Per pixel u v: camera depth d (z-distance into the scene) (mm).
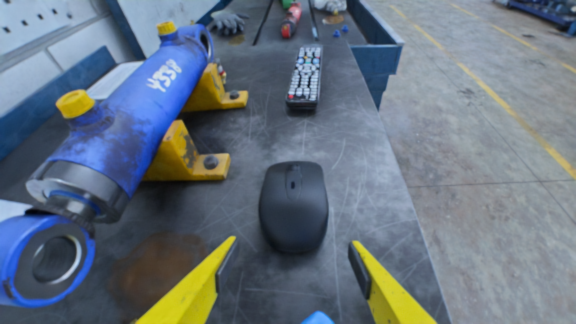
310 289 173
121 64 544
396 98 1858
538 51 2366
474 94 1836
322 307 164
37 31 381
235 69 447
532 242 977
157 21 673
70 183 144
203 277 75
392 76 2112
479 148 1413
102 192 158
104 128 179
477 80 1988
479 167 1308
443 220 1105
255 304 168
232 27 788
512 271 905
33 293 119
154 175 253
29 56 387
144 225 222
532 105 1684
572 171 1222
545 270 890
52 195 152
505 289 862
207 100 340
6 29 348
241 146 291
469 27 2986
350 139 285
